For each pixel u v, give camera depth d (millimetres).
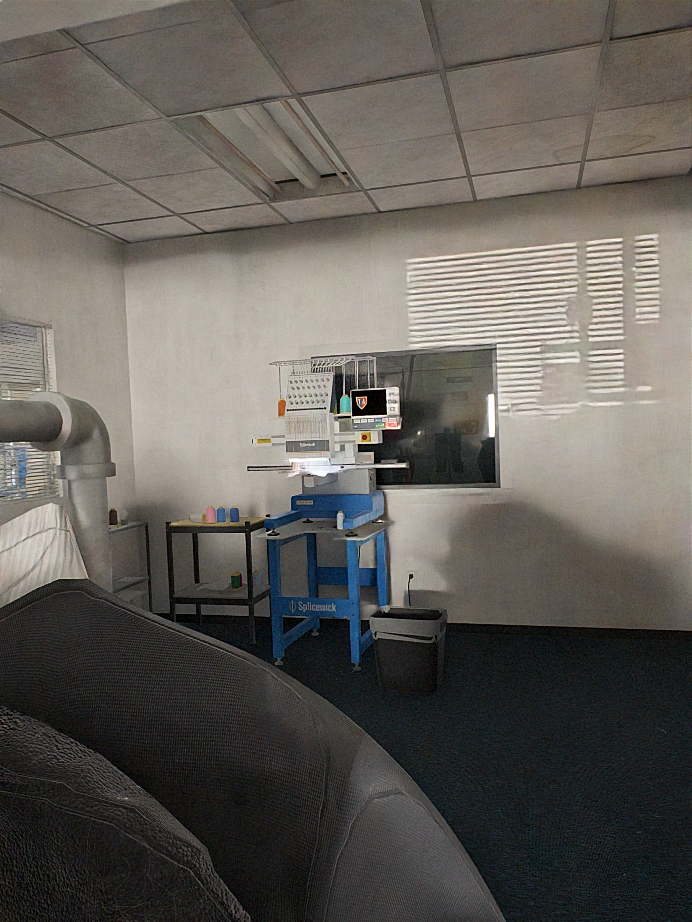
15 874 237
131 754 327
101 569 501
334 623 4789
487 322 4419
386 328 4588
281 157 3678
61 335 4369
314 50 2603
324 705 328
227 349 4887
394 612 3802
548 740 2958
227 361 4892
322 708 326
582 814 2387
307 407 3944
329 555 4776
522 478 4416
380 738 3039
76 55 2573
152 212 4376
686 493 4175
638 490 4243
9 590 362
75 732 333
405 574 4646
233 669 332
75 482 494
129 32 2449
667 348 4157
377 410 3816
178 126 3189
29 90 2814
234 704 325
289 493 4827
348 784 309
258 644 4483
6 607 360
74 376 4483
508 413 4408
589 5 2394
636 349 4202
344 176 4122
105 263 4842
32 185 3844
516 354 4384
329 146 3476
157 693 331
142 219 4498
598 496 4304
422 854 315
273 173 4085
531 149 3611
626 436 4244
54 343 4303
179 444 5023
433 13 2406
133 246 5031
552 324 4318
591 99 3080
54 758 240
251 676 330
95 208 4261
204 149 3446
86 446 490
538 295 4330
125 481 5012
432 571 4598
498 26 2499
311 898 299
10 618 357
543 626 4428
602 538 4312
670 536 4211
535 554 4421
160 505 5090
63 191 3955
